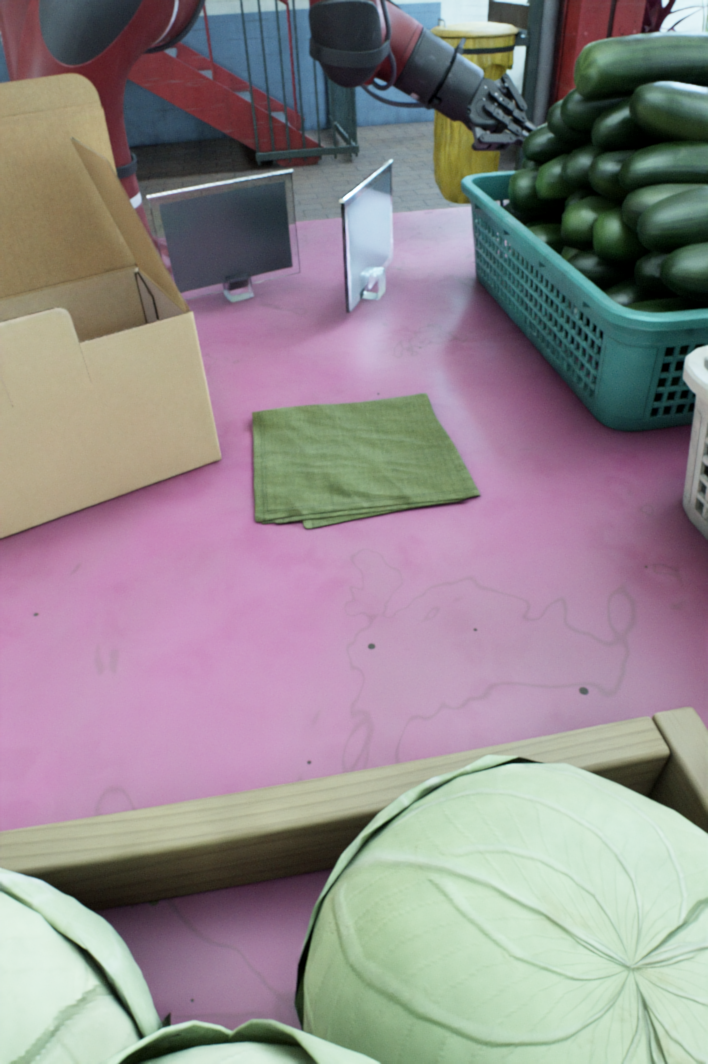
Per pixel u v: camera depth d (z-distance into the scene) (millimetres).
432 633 426
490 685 395
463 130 3113
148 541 502
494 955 173
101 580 473
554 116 680
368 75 834
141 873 290
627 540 484
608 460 557
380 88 936
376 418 609
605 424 594
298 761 363
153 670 412
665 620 427
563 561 470
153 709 391
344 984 188
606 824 204
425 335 743
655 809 222
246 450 586
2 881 215
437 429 587
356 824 294
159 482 556
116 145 812
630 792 231
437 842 206
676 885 189
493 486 536
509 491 531
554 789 219
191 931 300
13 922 201
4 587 471
